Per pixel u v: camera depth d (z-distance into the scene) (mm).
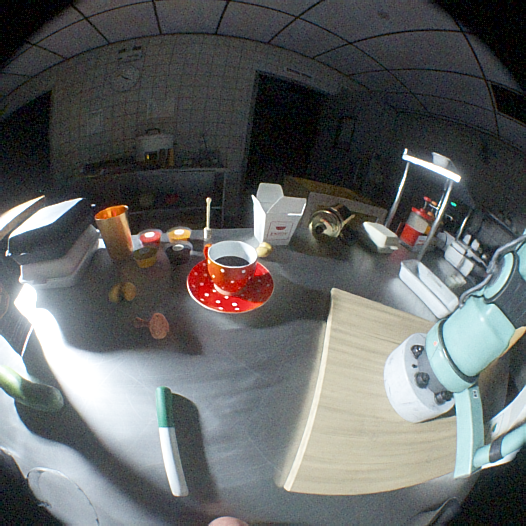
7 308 104
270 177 6577
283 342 261
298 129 4825
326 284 385
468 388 81
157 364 203
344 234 638
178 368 205
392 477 69
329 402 172
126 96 1065
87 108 929
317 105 3274
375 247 545
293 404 185
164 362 208
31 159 1629
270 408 179
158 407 146
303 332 279
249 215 2945
